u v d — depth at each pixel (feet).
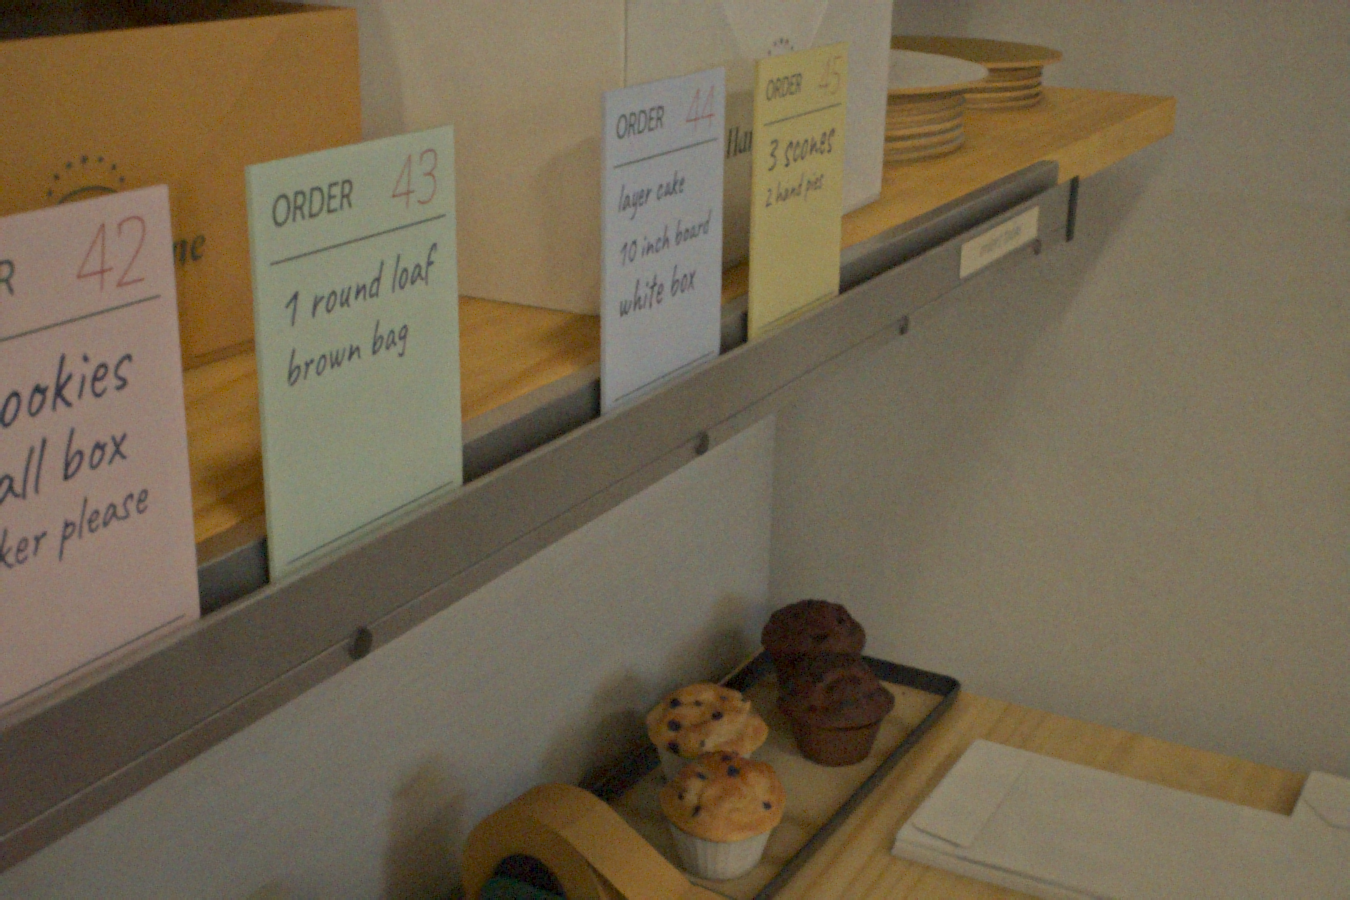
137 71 1.639
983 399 4.474
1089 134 3.362
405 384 1.467
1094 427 4.358
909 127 2.978
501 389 1.731
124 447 1.197
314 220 1.332
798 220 2.109
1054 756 4.232
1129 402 4.300
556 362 1.824
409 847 3.535
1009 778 4.020
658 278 1.825
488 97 1.983
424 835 3.577
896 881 3.706
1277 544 4.224
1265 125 3.981
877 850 3.818
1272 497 4.199
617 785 3.998
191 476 1.478
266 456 1.329
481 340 1.895
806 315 2.135
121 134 1.637
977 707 4.462
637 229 1.770
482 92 1.985
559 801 3.227
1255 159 4.011
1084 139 3.315
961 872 3.736
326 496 1.398
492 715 3.730
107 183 1.634
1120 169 4.159
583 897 3.152
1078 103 3.764
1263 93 3.965
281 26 1.785
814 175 2.130
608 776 3.976
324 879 3.297
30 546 1.138
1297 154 3.966
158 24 2.025
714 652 4.680
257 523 1.382
